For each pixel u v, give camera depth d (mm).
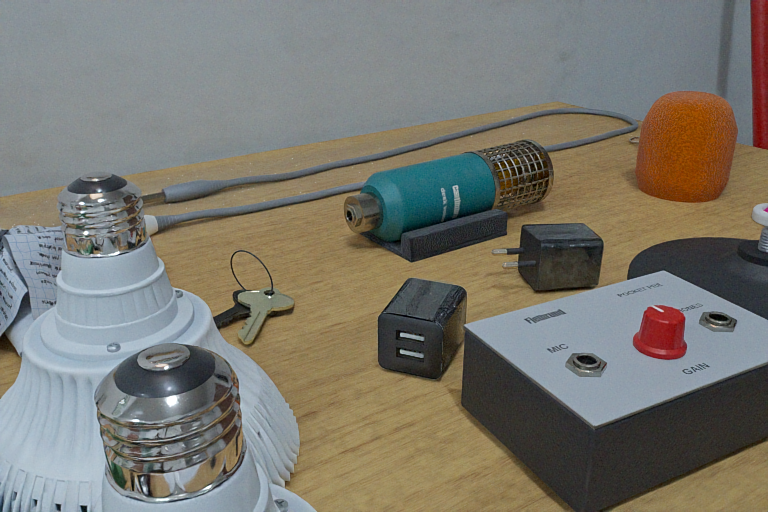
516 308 398
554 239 403
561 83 900
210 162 647
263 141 695
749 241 406
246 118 677
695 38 1023
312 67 698
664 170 548
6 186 579
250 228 504
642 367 266
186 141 651
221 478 140
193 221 516
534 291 417
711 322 292
